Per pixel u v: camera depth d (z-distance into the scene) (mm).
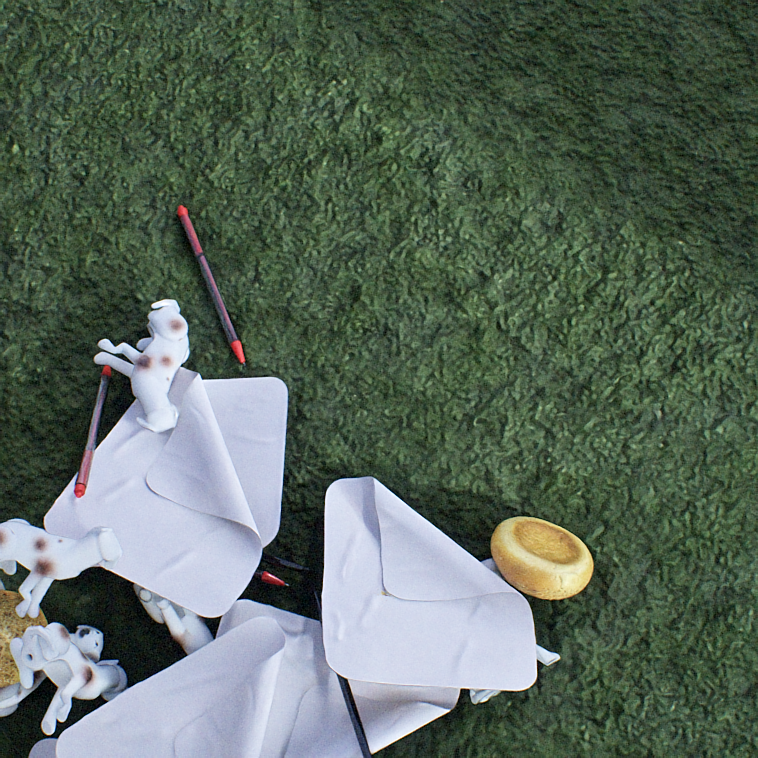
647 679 1420
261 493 1436
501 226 1532
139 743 1370
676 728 1408
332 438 1482
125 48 1588
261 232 1535
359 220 1537
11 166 1558
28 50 1590
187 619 1399
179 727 1371
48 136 1565
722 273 1516
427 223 1534
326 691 1399
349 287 1519
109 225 1540
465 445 1478
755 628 1429
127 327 1513
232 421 1474
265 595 1446
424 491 1467
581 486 1466
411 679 1355
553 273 1519
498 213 1536
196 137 1562
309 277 1523
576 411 1484
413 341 1504
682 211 1533
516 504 1463
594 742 1407
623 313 1507
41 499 1472
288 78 1576
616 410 1483
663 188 1539
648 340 1500
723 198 1535
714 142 1550
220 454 1421
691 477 1466
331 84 1574
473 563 1406
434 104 1566
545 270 1520
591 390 1489
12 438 1488
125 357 1506
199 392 1453
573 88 1568
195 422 1439
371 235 1532
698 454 1471
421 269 1523
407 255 1526
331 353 1503
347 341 1506
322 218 1538
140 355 1459
